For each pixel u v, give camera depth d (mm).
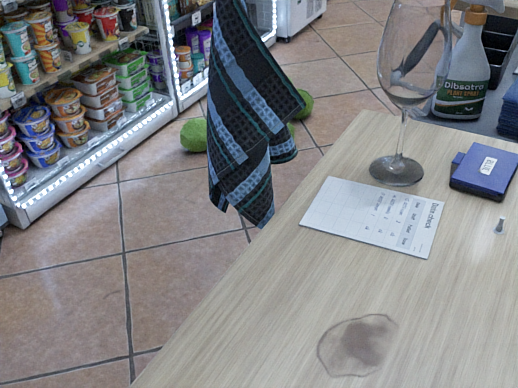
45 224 2020
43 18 1866
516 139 827
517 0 1198
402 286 533
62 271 1818
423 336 484
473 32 794
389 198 641
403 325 495
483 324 491
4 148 1891
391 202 635
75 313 1668
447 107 868
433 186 660
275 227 611
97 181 2229
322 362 466
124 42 2234
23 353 1553
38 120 1971
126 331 1605
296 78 2926
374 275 546
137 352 1544
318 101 2706
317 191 662
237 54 539
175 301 1689
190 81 2735
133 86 2390
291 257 571
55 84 2224
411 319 500
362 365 462
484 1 763
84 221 2025
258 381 455
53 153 2083
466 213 617
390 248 573
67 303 1702
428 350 472
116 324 1627
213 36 547
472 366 456
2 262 1864
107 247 1904
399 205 630
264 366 466
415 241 580
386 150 728
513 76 999
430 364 460
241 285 543
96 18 2167
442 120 881
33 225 2019
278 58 3147
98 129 2323
